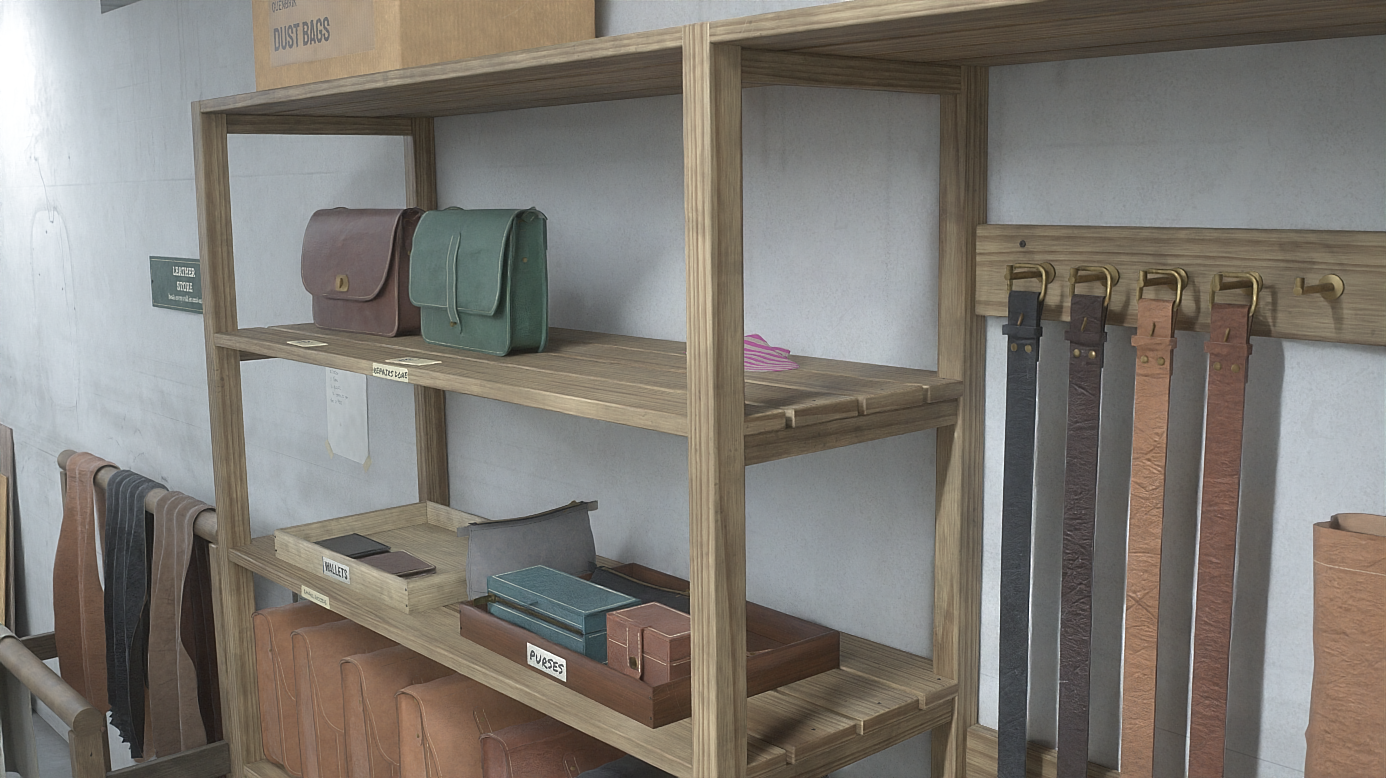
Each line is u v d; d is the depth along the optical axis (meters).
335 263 2.048
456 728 1.788
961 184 1.455
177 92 3.182
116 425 3.765
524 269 1.741
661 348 1.810
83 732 2.641
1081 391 1.346
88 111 3.677
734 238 1.234
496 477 2.299
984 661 1.557
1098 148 1.377
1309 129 1.212
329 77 1.828
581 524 1.888
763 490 1.807
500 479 2.290
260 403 3.002
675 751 1.353
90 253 3.783
